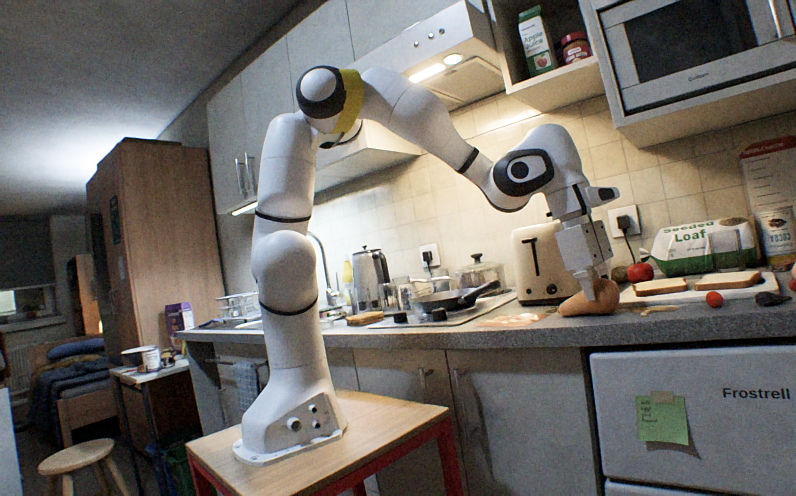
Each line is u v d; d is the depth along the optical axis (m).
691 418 0.572
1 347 2.416
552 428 0.748
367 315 1.157
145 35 1.962
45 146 2.963
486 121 1.412
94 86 2.310
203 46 2.204
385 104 0.762
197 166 2.605
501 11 1.114
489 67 1.150
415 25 1.151
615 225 1.164
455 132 0.837
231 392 1.539
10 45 1.771
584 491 0.711
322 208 1.970
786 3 0.623
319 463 0.611
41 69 2.007
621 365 0.638
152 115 2.917
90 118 2.703
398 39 1.111
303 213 0.792
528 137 0.752
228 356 1.524
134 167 2.273
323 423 0.710
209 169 2.711
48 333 4.821
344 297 1.916
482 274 1.214
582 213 0.717
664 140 1.034
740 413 0.530
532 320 0.785
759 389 0.514
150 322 2.215
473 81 1.238
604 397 0.657
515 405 0.794
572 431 0.723
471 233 1.480
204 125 2.736
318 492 0.554
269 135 0.772
